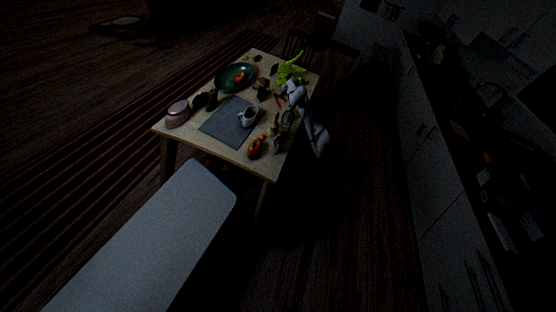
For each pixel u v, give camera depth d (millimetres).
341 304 1261
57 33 2246
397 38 2937
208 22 2681
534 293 927
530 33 1386
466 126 1529
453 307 1152
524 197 1070
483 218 1062
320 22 3274
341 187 1629
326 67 2700
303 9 4221
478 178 1170
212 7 2631
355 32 3102
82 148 1515
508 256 987
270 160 1060
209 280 1202
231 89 1260
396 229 1565
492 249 989
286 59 2049
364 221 1531
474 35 1823
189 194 1106
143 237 994
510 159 1309
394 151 2008
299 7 4254
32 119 1619
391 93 2682
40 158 1459
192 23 2623
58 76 1885
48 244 1220
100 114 1689
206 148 1046
